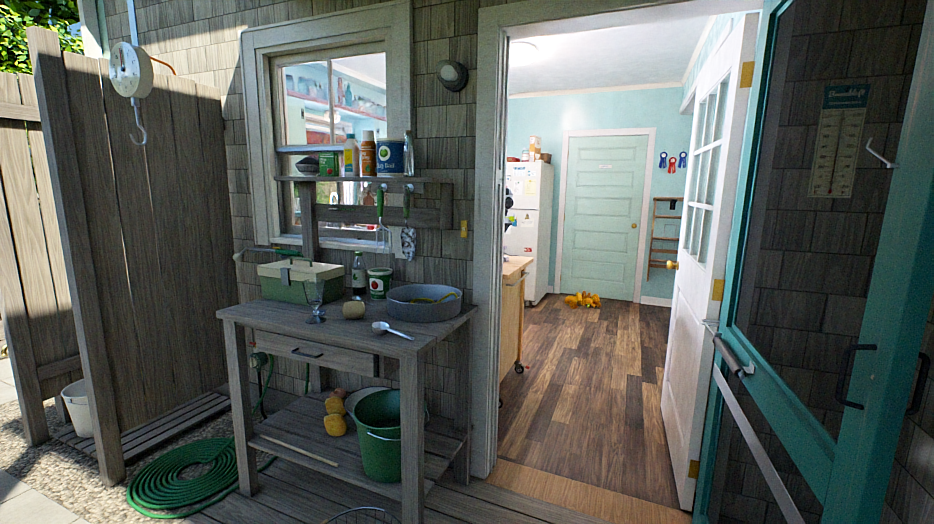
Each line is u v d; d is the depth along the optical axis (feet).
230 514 5.592
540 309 15.190
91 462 6.603
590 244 16.676
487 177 5.515
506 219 7.932
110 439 6.000
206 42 7.231
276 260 7.421
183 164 6.704
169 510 5.671
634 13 4.669
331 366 4.843
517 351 9.824
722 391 4.331
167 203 6.524
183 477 6.286
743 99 4.719
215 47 7.165
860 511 1.986
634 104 15.190
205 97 6.947
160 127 6.333
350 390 7.220
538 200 14.422
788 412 2.809
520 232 14.874
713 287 5.152
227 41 7.031
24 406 6.790
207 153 7.063
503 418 8.020
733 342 4.143
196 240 7.014
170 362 6.779
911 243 1.782
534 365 10.422
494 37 5.175
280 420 6.275
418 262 6.228
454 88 5.447
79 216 5.443
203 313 7.242
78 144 5.418
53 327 7.097
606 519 5.607
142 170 6.152
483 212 5.620
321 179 5.739
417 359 4.318
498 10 5.102
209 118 7.043
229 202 7.528
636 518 5.615
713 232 5.219
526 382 9.511
